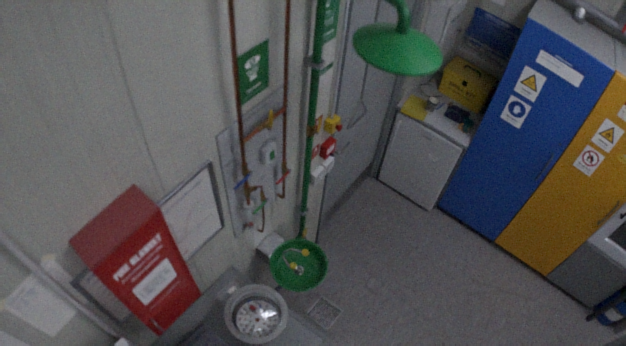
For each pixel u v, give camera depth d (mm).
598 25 1933
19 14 497
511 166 2507
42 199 752
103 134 830
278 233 2196
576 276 2617
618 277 2298
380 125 2952
